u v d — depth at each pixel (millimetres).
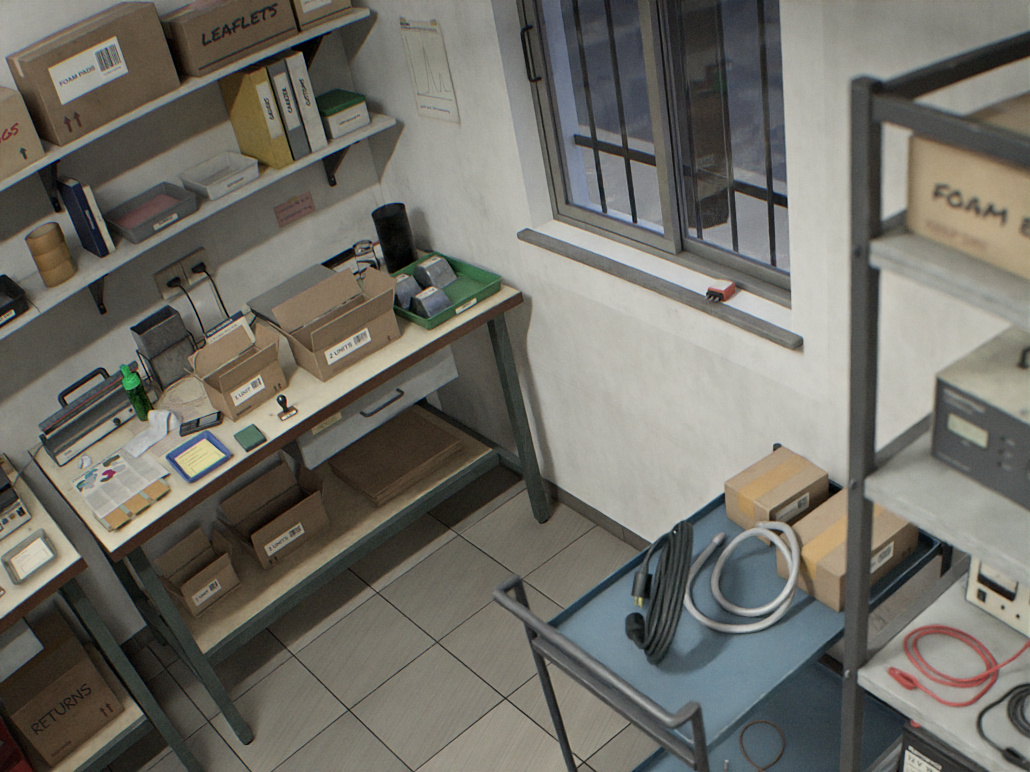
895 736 2714
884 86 1069
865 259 1225
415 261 2876
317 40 2365
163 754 3026
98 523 2353
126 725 2840
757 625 2091
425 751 2961
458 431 3424
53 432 2641
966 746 1761
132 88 2033
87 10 1998
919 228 1198
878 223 1196
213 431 2524
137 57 1991
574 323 2780
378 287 2631
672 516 3090
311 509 3092
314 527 3148
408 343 2667
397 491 3240
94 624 2396
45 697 2635
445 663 3147
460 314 2731
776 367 2338
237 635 2955
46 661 2687
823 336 2164
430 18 2268
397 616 3277
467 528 3494
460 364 3403
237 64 2180
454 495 3599
